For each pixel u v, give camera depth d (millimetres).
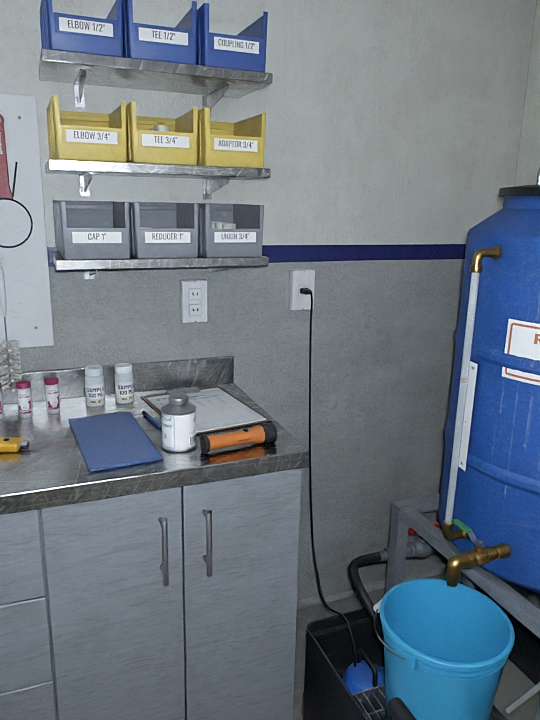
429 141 1839
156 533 1237
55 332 1568
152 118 1518
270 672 1445
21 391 1433
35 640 1196
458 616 1351
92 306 1586
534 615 1203
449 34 1776
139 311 1636
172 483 1201
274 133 1654
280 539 1358
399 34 1718
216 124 1581
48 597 1185
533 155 1915
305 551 2053
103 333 1615
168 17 1482
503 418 1234
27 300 1494
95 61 1233
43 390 1574
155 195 1576
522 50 1882
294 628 1439
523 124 1943
